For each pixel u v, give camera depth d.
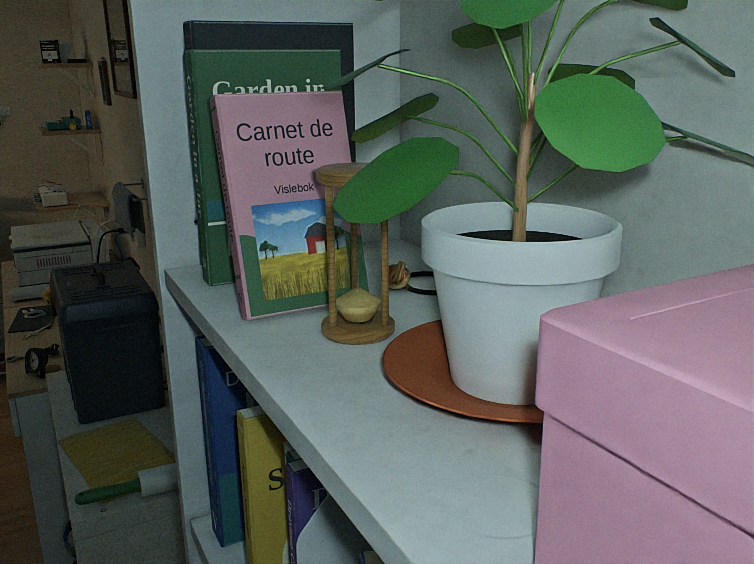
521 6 0.304
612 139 0.307
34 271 2.926
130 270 1.881
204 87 0.610
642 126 0.314
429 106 0.456
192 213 0.716
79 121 3.391
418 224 0.792
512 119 0.620
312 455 0.386
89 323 1.645
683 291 0.278
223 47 0.631
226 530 0.750
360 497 0.337
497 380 0.411
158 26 0.657
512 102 0.617
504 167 0.640
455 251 0.386
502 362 0.404
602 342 0.231
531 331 0.393
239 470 0.739
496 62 0.629
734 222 0.443
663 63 0.472
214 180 0.634
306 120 0.582
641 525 0.232
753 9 0.412
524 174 0.408
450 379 0.449
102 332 1.664
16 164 3.938
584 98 0.322
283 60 0.635
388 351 0.463
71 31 3.895
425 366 0.455
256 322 0.566
